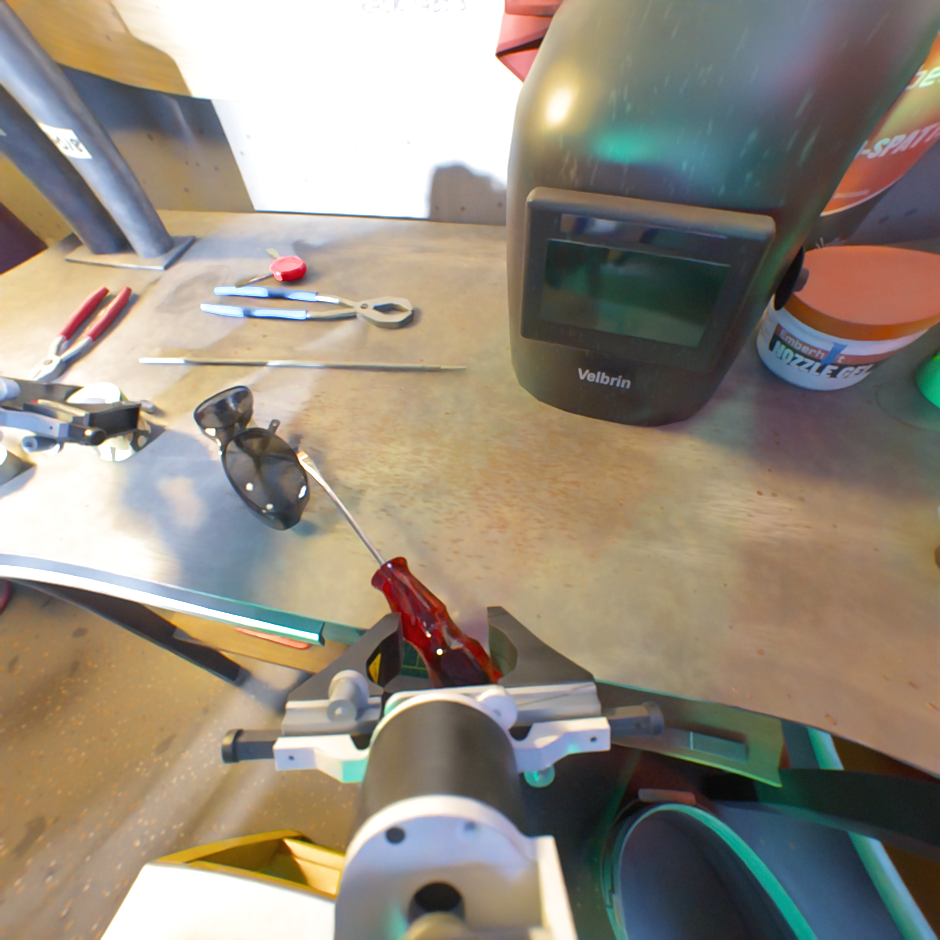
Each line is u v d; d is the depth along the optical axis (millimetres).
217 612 400
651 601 340
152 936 577
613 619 335
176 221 709
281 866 839
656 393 394
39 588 696
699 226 260
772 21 245
